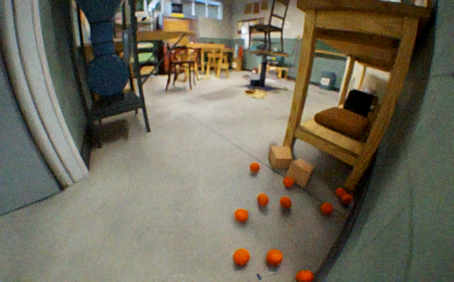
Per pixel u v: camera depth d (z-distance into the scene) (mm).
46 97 423
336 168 858
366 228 291
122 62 957
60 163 550
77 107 851
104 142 1000
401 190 212
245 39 5031
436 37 201
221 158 910
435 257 59
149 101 1885
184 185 715
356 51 850
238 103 1850
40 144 462
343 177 788
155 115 1458
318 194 687
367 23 418
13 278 182
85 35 1520
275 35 4133
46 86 409
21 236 316
